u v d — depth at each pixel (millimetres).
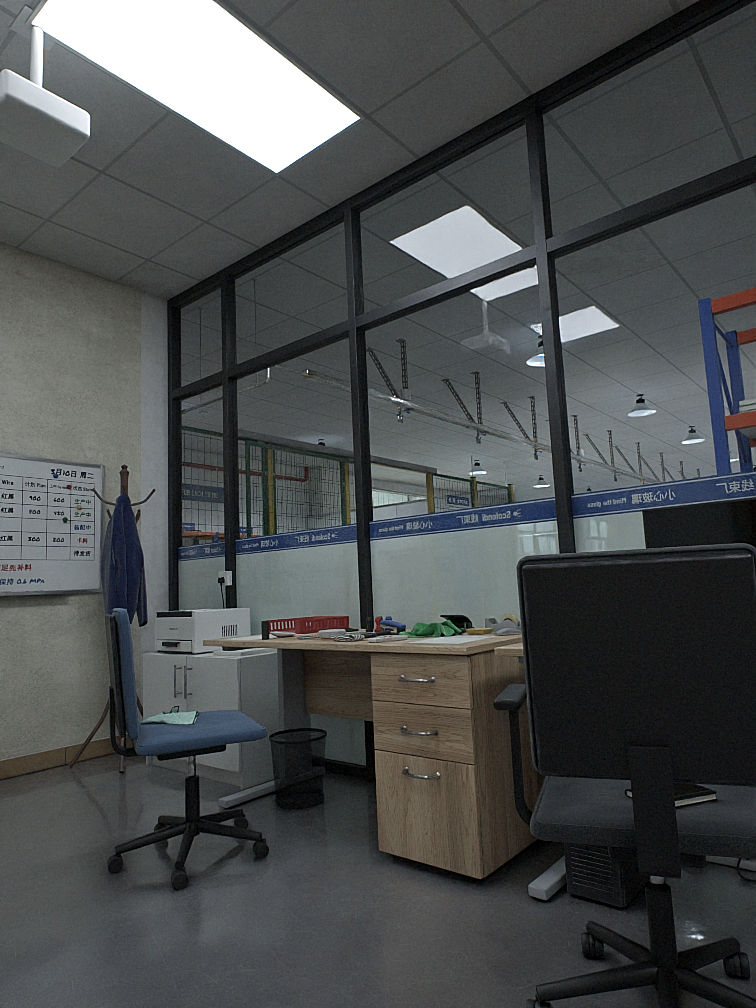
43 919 1907
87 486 3997
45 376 3888
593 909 1819
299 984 1534
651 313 5238
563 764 1217
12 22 2358
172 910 1926
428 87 2759
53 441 3881
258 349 5622
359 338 3426
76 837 2561
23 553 3666
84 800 3035
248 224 3717
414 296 3170
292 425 8228
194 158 3137
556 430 2644
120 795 3087
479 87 2772
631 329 5556
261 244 3936
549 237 2811
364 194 3435
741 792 1373
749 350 6220
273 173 3257
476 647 2075
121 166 3171
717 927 1698
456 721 2058
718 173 2315
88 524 3974
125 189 3350
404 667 2203
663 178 3465
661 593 1165
